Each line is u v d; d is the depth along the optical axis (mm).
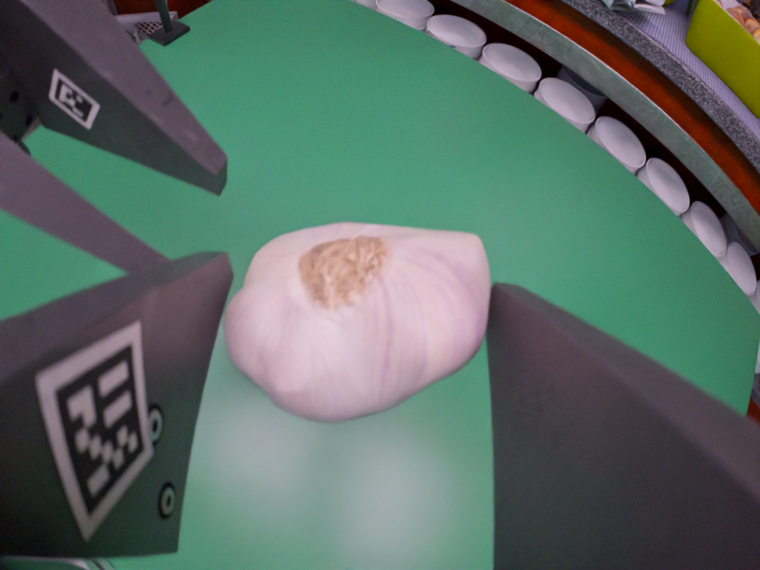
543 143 523
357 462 350
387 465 352
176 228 411
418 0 750
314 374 85
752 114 401
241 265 405
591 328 66
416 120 505
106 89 63
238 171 446
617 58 488
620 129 682
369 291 85
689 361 430
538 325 72
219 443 340
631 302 448
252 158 454
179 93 485
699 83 388
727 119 388
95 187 417
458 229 451
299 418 359
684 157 523
